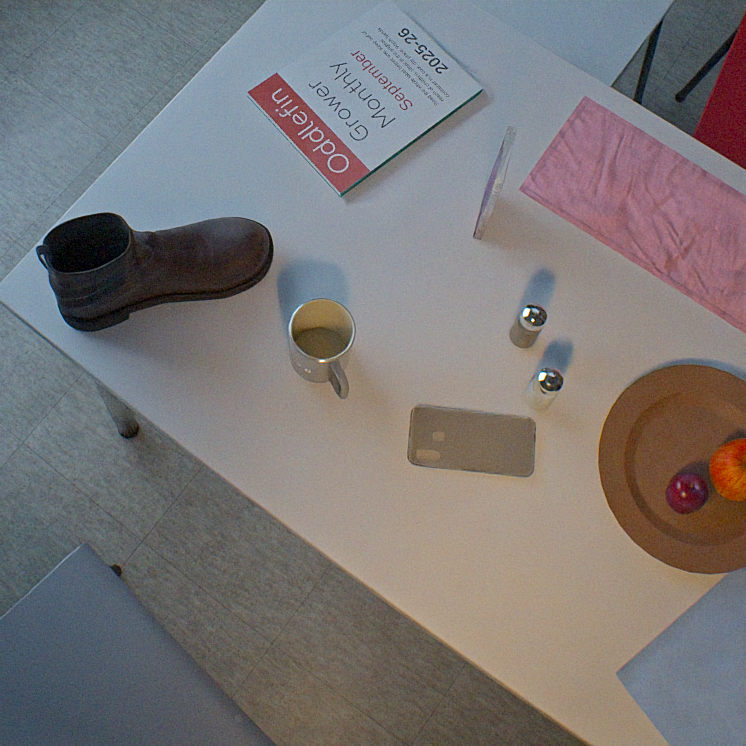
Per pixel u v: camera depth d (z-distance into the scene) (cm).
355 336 140.8
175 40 253.0
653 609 123.8
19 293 142.5
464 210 150.3
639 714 117.7
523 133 156.7
